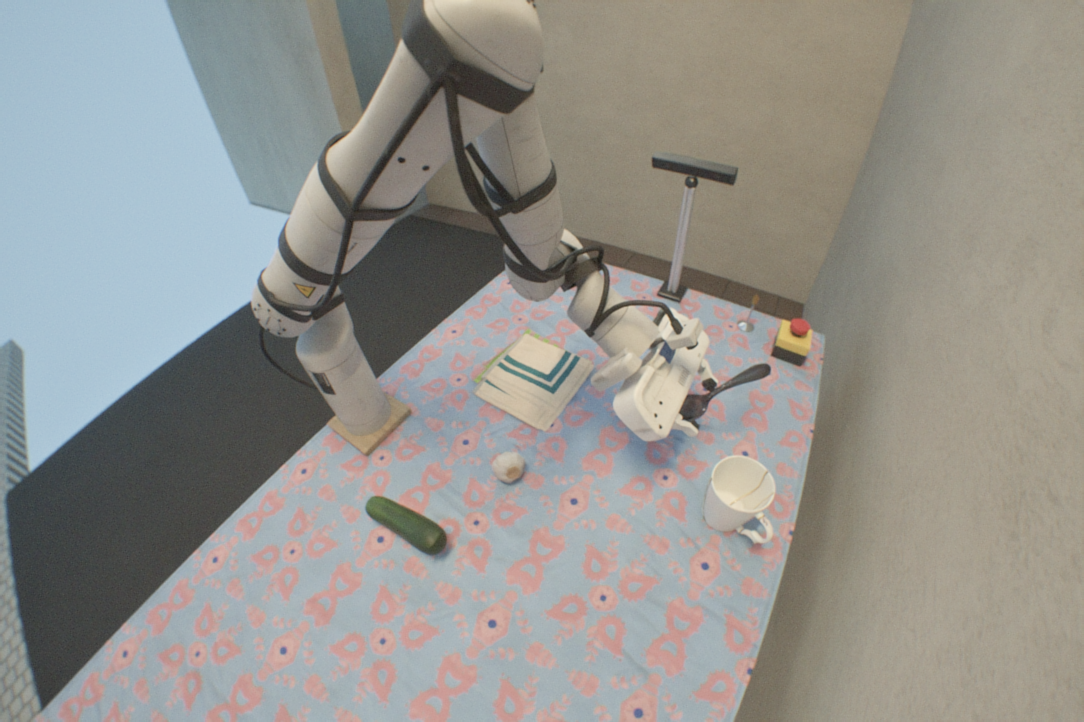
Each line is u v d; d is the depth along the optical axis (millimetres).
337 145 273
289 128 2573
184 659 404
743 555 505
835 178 1537
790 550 755
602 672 417
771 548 507
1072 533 167
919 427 450
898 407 537
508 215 384
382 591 496
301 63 2051
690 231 2149
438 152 270
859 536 494
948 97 591
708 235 2102
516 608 479
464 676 419
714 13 1367
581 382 751
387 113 233
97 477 1402
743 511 456
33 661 806
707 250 2165
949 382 409
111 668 376
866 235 1078
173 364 1963
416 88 216
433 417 714
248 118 2802
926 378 475
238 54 2307
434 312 2127
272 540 545
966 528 282
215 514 1303
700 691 389
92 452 1507
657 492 588
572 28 1721
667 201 2109
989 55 425
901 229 760
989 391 321
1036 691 138
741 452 625
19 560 1066
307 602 480
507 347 815
